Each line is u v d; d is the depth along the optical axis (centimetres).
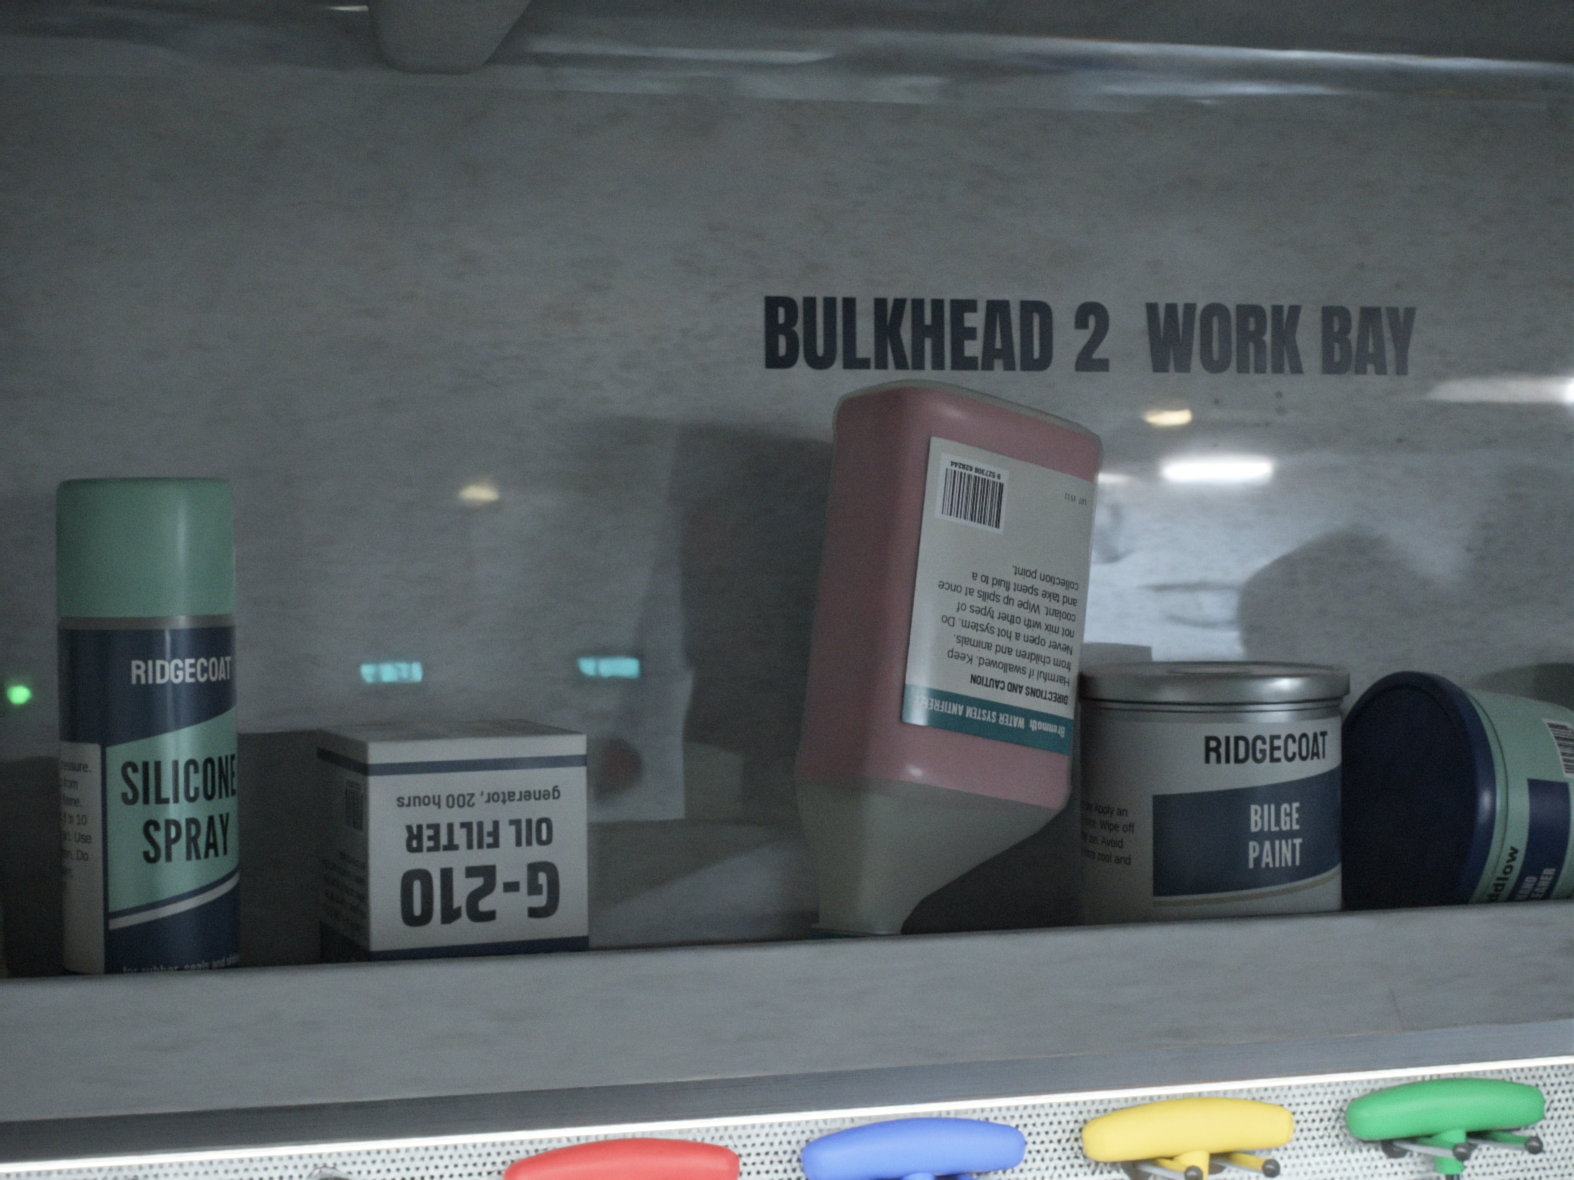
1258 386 114.6
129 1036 82.7
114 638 89.0
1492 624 117.9
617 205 106.9
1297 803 98.6
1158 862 98.7
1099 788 101.0
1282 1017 93.3
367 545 104.5
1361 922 94.1
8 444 100.7
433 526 105.2
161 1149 85.9
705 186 107.9
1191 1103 110.1
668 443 107.7
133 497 89.0
